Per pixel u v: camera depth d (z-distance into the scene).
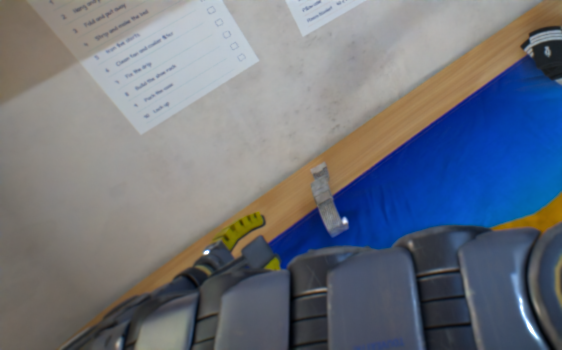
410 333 0.192
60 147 0.691
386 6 0.871
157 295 0.439
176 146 0.766
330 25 0.830
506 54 0.903
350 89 0.885
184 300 0.252
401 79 0.933
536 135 0.719
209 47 0.745
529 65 0.854
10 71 0.638
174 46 0.721
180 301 0.253
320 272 0.218
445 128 0.799
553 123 0.726
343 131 0.904
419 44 0.929
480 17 0.980
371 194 0.741
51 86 0.664
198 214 0.816
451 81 0.896
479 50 0.944
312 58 0.832
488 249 0.201
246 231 0.563
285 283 0.223
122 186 0.745
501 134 0.745
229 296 0.233
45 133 0.677
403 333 0.193
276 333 0.212
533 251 0.196
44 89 0.661
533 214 0.617
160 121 0.743
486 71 0.883
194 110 0.763
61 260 0.737
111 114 0.709
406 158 0.776
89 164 0.715
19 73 0.643
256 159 0.837
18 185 0.682
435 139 0.787
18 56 0.637
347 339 0.198
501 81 0.845
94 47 0.673
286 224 0.755
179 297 0.266
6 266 0.708
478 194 0.671
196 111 0.765
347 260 0.218
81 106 0.688
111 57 0.687
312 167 0.841
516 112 0.772
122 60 0.694
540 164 0.675
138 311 0.269
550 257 0.192
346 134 0.909
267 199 0.817
